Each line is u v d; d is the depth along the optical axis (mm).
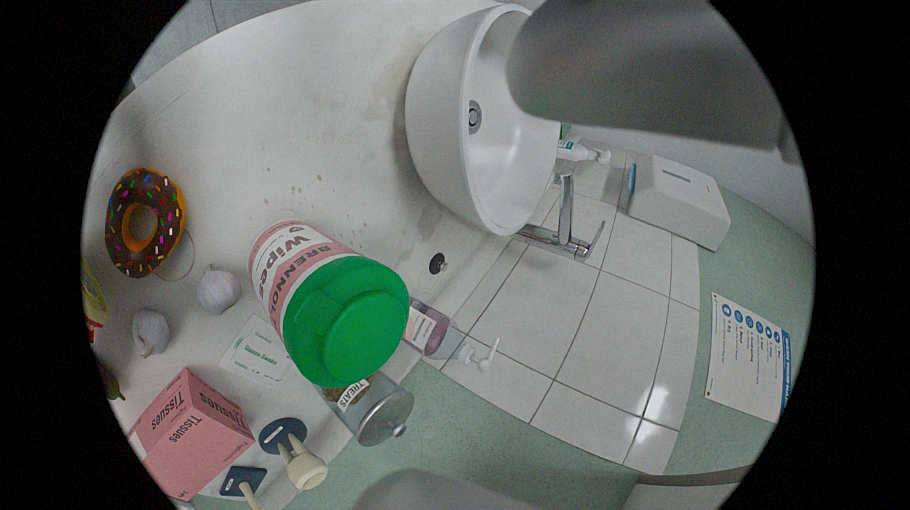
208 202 168
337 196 298
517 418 378
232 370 226
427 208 448
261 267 187
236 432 177
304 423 354
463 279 601
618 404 335
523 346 466
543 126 502
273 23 132
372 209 352
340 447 368
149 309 124
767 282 325
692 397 282
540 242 508
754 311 308
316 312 134
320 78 212
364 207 339
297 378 324
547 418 359
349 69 233
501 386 420
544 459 314
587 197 738
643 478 212
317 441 376
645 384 340
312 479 258
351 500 298
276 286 162
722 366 283
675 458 219
